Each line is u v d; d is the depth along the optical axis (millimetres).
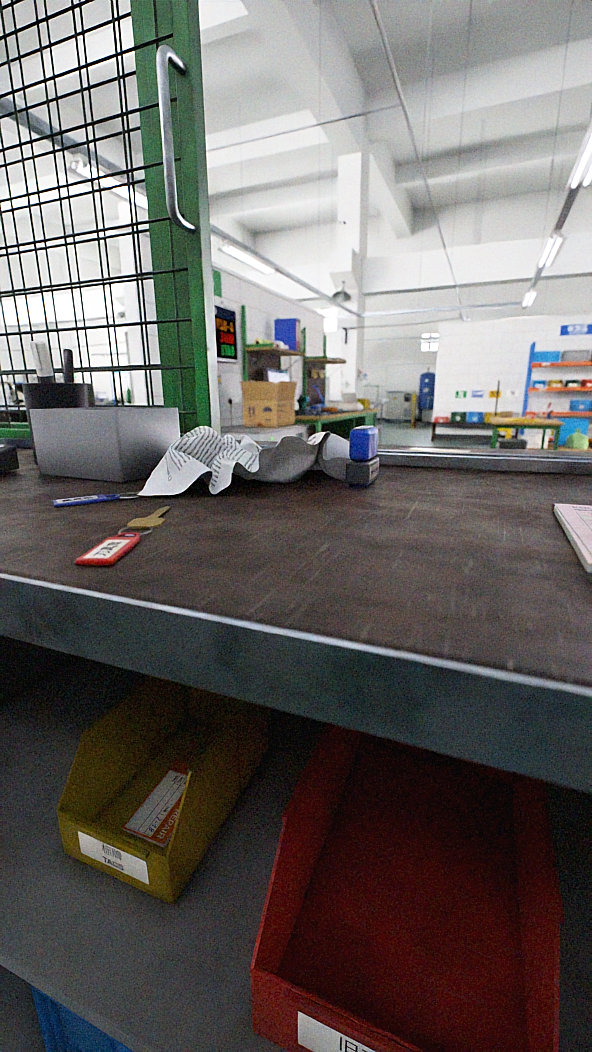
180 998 395
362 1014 381
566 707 135
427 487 417
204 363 602
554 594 194
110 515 328
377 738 669
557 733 138
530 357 9164
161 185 593
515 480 447
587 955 423
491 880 485
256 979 355
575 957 421
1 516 328
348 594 195
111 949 431
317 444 400
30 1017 689
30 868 505
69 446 470
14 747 680
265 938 372
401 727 158
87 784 541
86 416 447
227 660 181
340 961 417
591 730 134
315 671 166
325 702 168
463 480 449
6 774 631
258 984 356
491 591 197
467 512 328
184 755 657
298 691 171
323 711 169
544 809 401
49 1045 594
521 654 149
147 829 538
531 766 144
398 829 542
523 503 354
